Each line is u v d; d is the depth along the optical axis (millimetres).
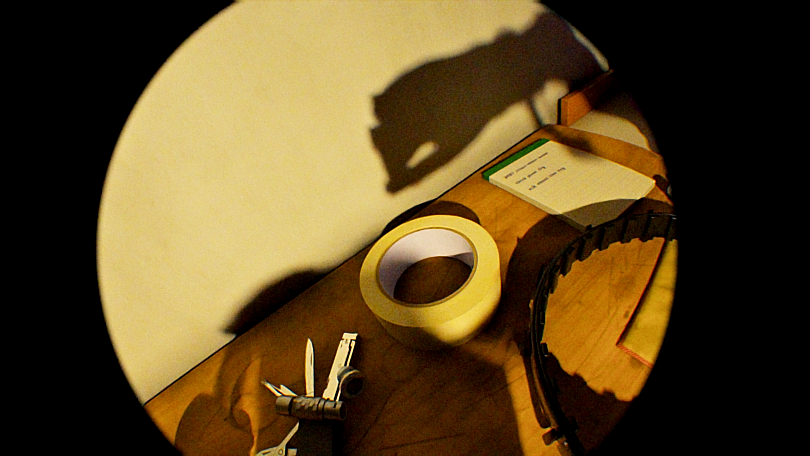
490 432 138
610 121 333
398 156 272
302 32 176
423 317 165
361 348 209
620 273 171
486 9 231
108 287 185
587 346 149
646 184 203
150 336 228
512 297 193
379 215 298
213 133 181
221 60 160
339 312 243
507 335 175
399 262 239
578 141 294
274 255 258
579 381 138
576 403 131
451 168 316
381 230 310
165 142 167
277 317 268
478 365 168
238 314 269
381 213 298
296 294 295
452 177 325
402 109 248
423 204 323
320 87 203
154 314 221
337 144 234
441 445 143
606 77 350
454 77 256
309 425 164
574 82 352
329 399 166
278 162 217
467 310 157
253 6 149
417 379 176
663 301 142
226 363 248
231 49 159
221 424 199
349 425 169
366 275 209
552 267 161
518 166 288
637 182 209
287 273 275
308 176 236
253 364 235
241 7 145
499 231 242
